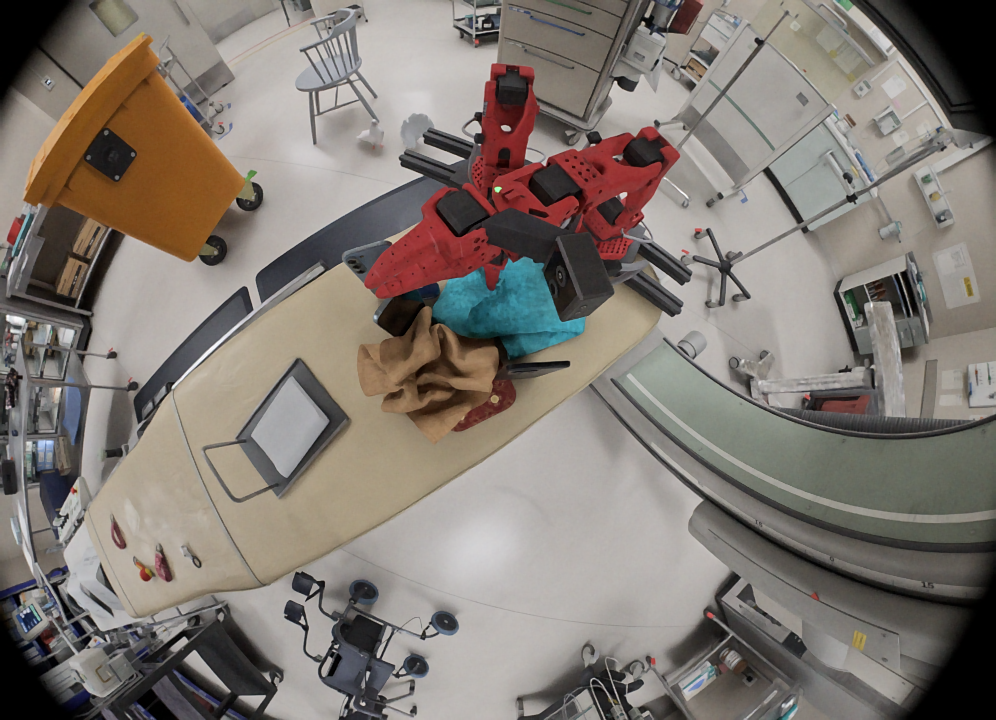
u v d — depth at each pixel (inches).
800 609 10.72
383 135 58.16
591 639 45.35
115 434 42.05
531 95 8.77
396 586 45.33
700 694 33.04
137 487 14.28
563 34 33.93
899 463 8.00
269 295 50.76
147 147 19.06
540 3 28.87
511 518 48.76
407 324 16.08
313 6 54.18
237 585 14.35
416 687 40.97
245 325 21.27
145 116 15.44
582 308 6.19
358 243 53.32
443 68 63.54
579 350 18.63
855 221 48.10
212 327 48.87
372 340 17.89
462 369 15.77
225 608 38.73
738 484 22.04
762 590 16.04
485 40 67.66
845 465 13.47
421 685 41.19
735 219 62.47
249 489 15.83
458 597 45.80
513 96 8.91
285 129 57.63
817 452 17.32
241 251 52.07
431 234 6.50
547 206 8.15
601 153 8.20
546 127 61.27
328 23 64.55
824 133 37.13
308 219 53.97
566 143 60.80
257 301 50.88
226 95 60.16
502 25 36.69
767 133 38.18
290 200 54.42
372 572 45.42
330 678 26.27
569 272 5.71
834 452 15.50
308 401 16.61
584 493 50.11
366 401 17.39
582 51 35.98
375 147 57.49
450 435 17.43
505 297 17.88
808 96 22.90
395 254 6.50
